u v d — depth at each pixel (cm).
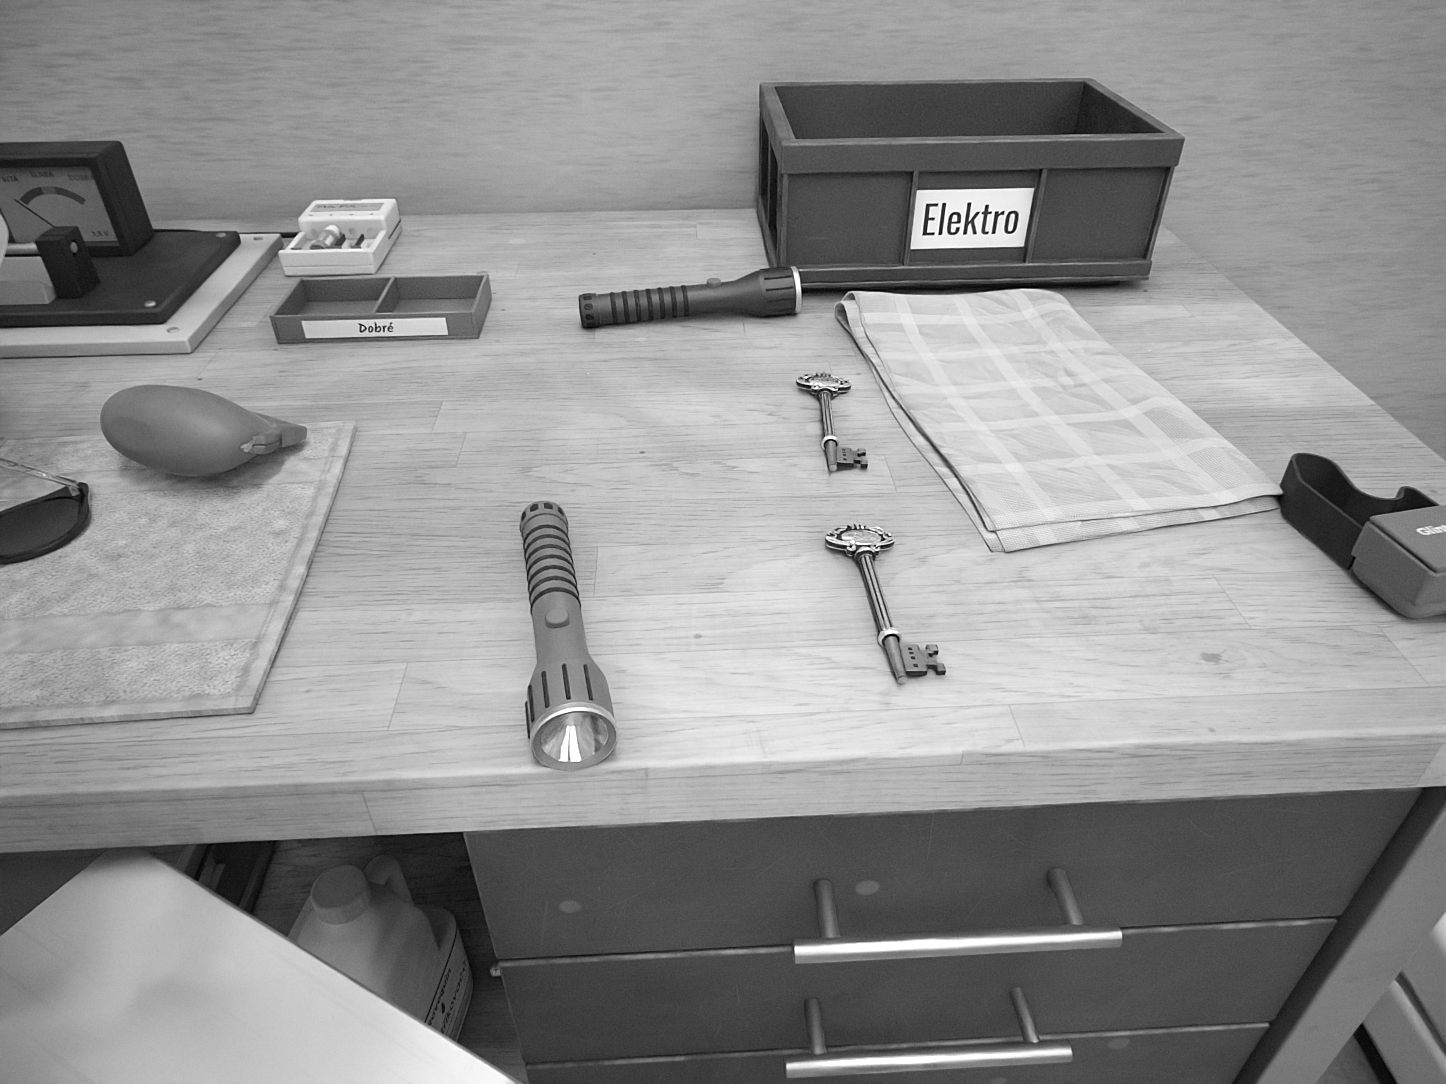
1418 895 55.1
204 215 95.2
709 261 85.2
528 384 67.1
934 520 54.2
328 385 67.1
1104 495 54.7
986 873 53.3
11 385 67.2
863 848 51.4
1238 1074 70.7
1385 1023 112.3
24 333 71.0
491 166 93.9
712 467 58.6
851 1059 57.1
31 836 41.1
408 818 41.7
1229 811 51.2
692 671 44.8
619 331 73.9
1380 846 53.8
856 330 72.0
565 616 43.3
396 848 120.3
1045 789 42.9
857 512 54.9
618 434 61.7
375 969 84.3
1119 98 81.8
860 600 48.8
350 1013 37.0
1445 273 105.9
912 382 65.5
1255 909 56.9
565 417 63.5
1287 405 64.5
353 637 46.7
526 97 90.4
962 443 59.2
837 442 59.4
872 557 50.4
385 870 92.2
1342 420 62.9
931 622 47.5
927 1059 57.1
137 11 84.6
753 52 89.2
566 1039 61.6
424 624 47.4
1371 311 108.2
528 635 46.8
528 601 48.8
